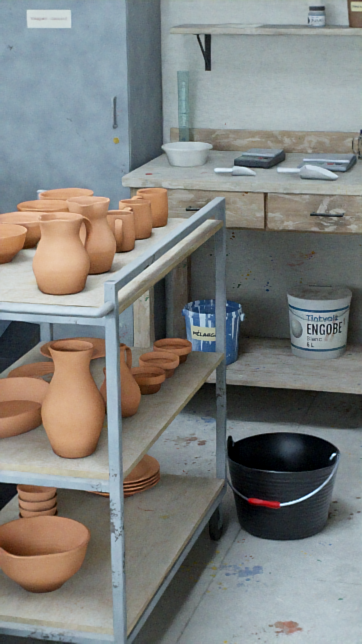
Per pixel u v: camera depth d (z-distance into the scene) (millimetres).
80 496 3963
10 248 3376
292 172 4693
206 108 5284
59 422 3153
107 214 3535
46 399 3185
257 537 4123
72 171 5031
